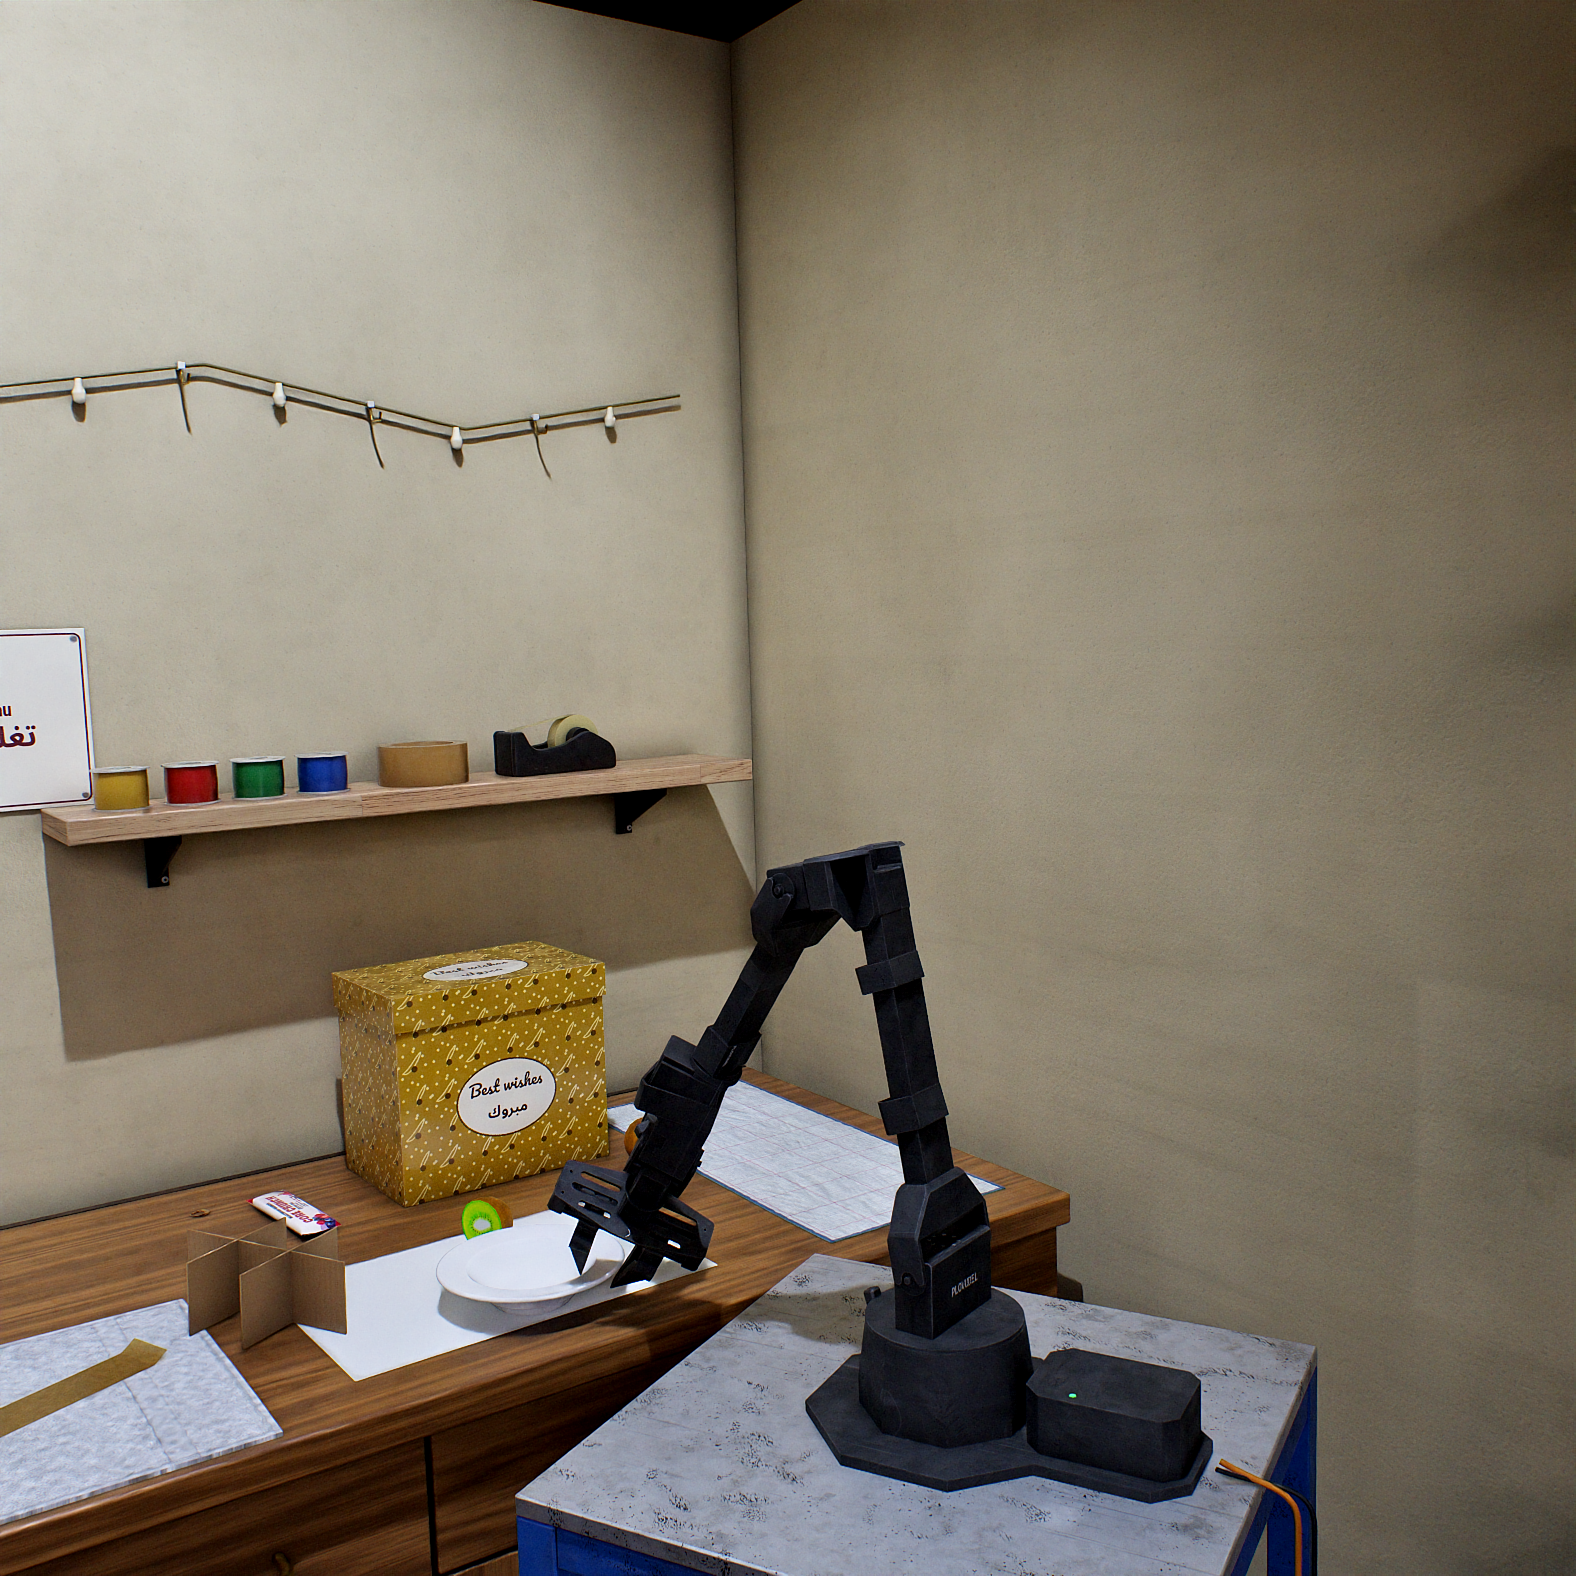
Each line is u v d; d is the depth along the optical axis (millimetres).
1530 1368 1363
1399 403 1387
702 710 2244
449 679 2023
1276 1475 1173
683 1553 1057
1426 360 1362
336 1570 1310
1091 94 1651
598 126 2086
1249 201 1499
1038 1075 1849
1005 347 1790
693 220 2177
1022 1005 1862
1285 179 1464
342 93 1891
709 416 2215
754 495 2236
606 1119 1912
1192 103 1545
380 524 1956
